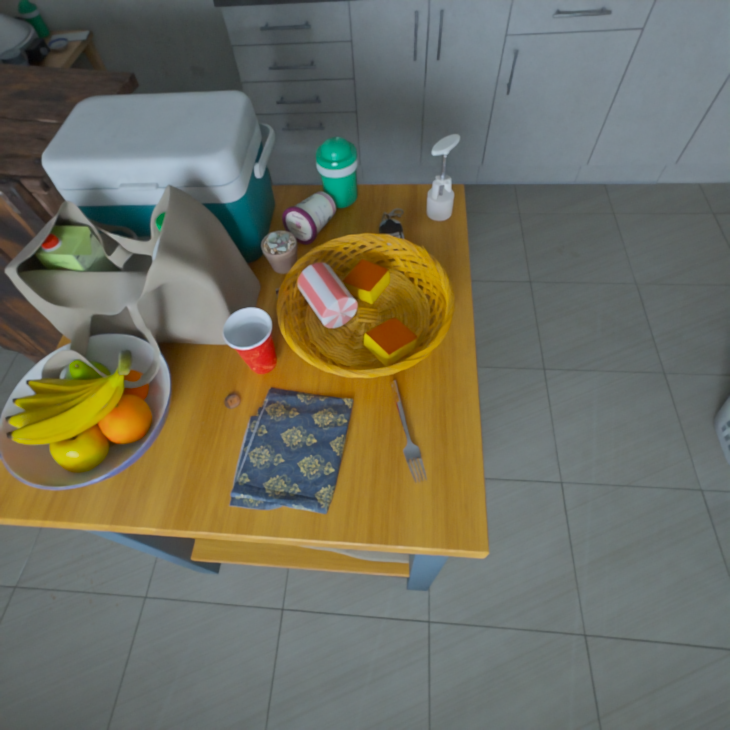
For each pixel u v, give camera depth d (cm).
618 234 215.0
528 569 143.5
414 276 88.1
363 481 70.3
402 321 83.5
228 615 142.3
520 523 150.8
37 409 65.5
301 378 80.6
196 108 83.1
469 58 183.2
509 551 146.6
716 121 197.2
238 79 253.6
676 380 173.8
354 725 126.2
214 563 144.9
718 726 121.5
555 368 180.0
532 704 126.0
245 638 138.8
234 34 182.3
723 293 193.4
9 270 68.7
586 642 132.7
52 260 74.8
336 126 212.3
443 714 126.1
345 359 80.0
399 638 136.1
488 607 138.8
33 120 101.1
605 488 154.8
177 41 239.3
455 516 66.7
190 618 142.6
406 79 192.0
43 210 95.1
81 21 235.1
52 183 92.6
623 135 205.3
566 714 124.4
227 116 81.0
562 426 167.4
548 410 170.9
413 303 85.1
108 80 106.6
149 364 78.5
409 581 123.9
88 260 77.0
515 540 148.1
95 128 81.9
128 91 106.9
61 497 72.2
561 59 181.0
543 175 232.9
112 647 139.9
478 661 131.9
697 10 164.9
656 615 134.9
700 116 195.9
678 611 135.1
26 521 70.8
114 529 70.6
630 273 202.4
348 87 196.6
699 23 168.1
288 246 89.6
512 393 175.6
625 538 146.3
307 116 209.2
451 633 135.9
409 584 129.8
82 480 68.3
